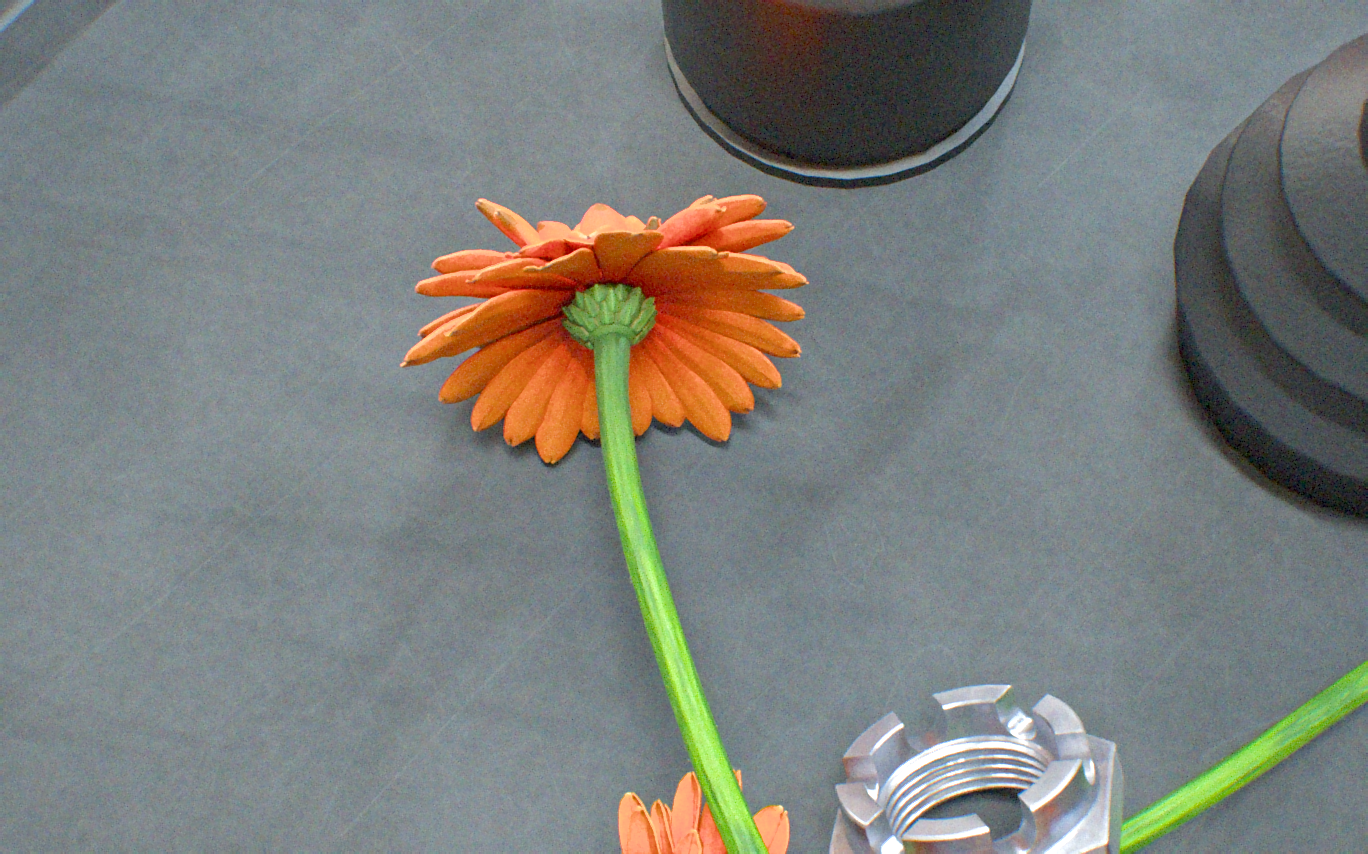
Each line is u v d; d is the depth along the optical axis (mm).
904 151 464
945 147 468
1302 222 397
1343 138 396
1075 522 440
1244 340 423
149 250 469
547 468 447
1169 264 461
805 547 439
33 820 423
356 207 472
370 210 471
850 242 465
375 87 483
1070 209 466
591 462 448
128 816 423
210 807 423
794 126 452
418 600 437
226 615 437
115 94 484
